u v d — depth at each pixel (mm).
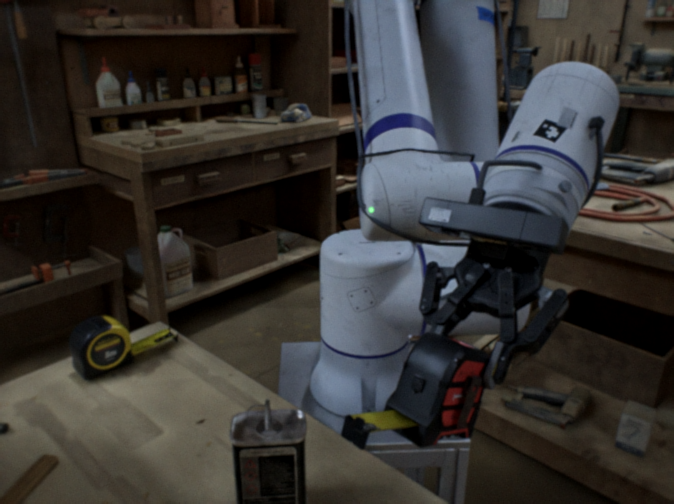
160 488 623
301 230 3331
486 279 535
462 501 961
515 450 1907
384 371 954
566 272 1535
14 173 2298
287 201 3346
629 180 1840
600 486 1651
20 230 2371
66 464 656
